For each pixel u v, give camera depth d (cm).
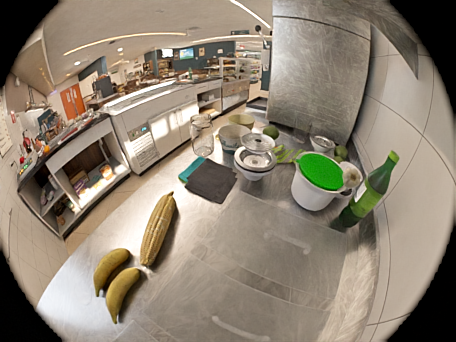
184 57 578.9
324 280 19.4
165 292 19.6
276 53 47.7
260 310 17.2
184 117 192.8
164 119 164.1
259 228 30.7
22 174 35.0
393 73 14.8
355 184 23.4
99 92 234.0
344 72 36.4
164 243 27.7
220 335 13.5
